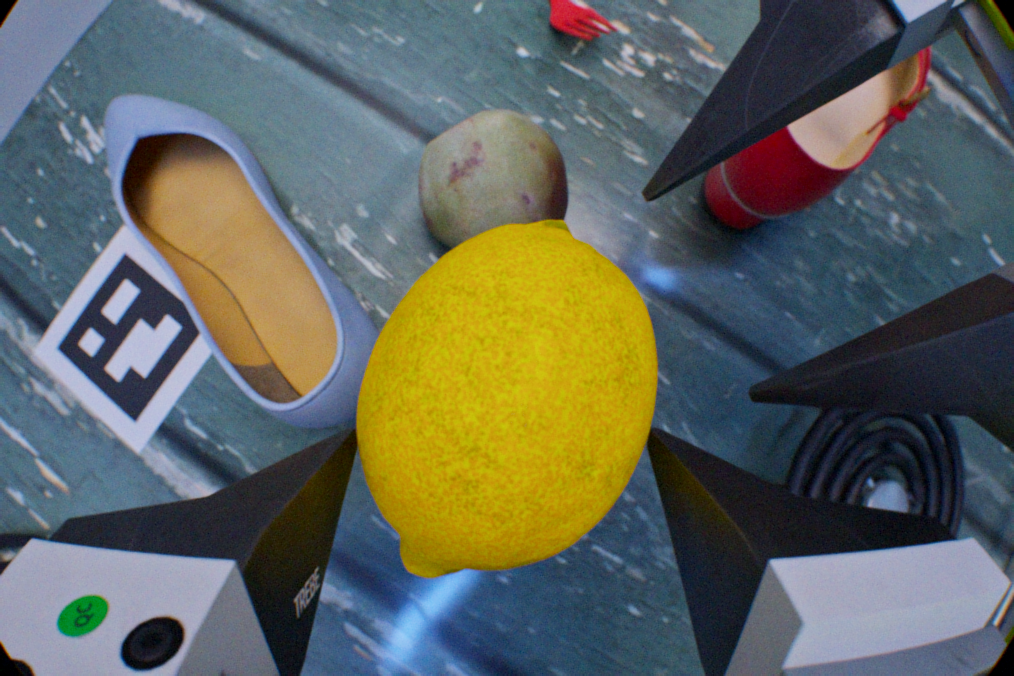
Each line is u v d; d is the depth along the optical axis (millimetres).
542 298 107
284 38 297
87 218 280
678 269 290
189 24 297
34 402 267
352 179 288
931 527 76
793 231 295
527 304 106
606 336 109
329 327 244
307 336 244
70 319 273
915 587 63
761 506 87
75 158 284
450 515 105
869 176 302
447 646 262
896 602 61
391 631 262
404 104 295
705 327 287
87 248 278
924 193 302
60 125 286
